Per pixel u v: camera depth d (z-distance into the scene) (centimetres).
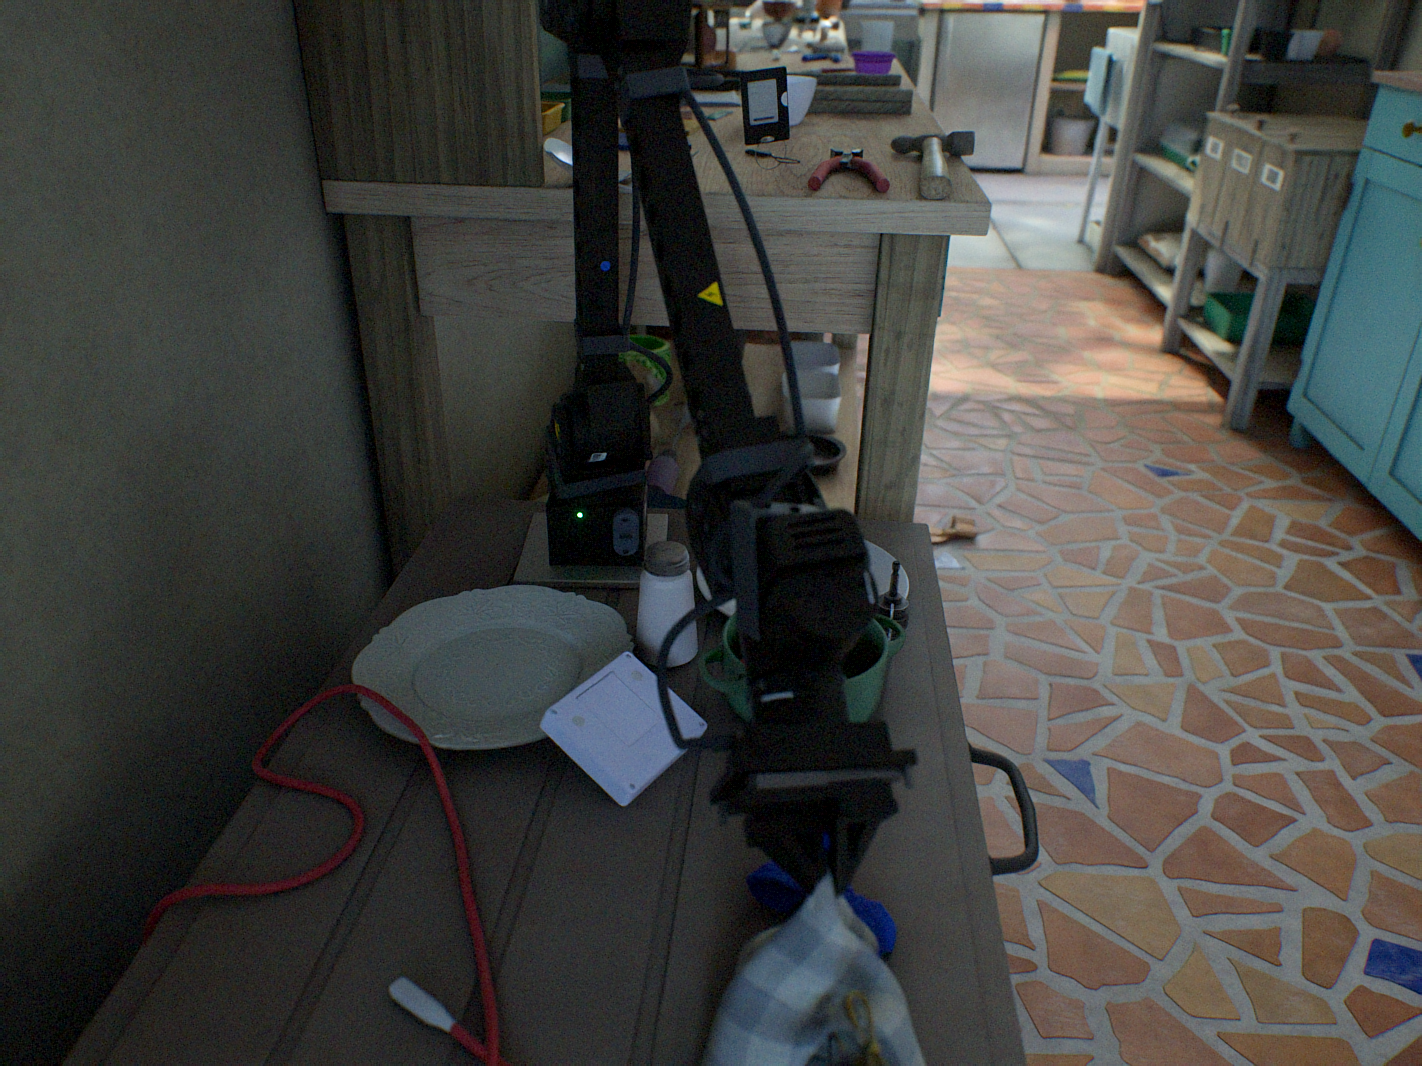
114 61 84.1
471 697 91.8
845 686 85.1
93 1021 65.6
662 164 73.6
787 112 126.0
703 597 108.6
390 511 140.9
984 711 184.8
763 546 59.8
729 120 166.4
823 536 59.7
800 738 60.2
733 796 58.3
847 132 156.9
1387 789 169.0
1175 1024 131.4
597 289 96.6
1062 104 657.7
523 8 109.6
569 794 83.0
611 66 78.1
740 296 125.2
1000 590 220.5
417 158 117.5
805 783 58.9
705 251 72.6
